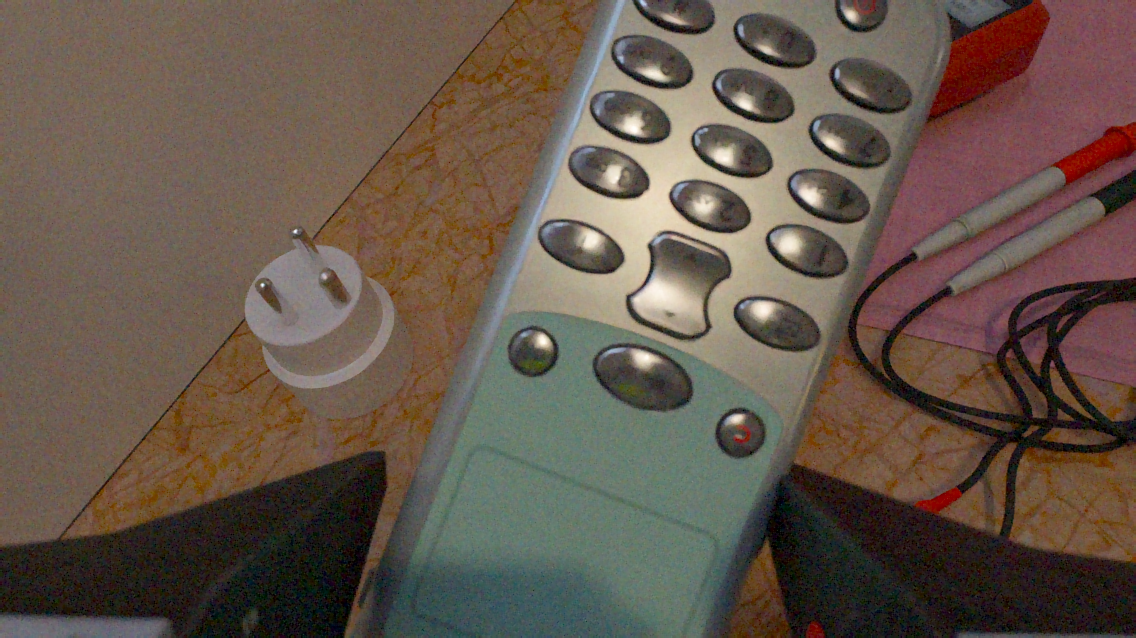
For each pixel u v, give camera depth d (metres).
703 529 0.104
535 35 0.357
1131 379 0.231
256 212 0.278
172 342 0.265
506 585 0.104
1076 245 0.258
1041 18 0.264
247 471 0.257
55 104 0.205
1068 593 0.064
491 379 0.104
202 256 0.264
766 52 0.103
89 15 0.204
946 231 0.258
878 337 0.251
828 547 0.084
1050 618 0.061
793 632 0.098
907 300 0.256
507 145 0.321
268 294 0.219
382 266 0.296
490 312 0.104
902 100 0.104
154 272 0.249
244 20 0.246
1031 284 0.252
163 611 0.062
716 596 0.104
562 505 0.104
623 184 0.103
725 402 0.104
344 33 0.285
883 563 0.071
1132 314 0.242
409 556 0.103
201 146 0.248
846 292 0.104
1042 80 0.298
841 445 0.233
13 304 0.213
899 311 0.254
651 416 0.104
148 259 0.246
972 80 0.267
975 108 0.295
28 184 0.206
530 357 0.103
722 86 0.103
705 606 0.104
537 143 0.320
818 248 0.103
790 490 0.100
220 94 0.248
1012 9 0.268
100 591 0.064
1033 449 0.225
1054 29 0.312
